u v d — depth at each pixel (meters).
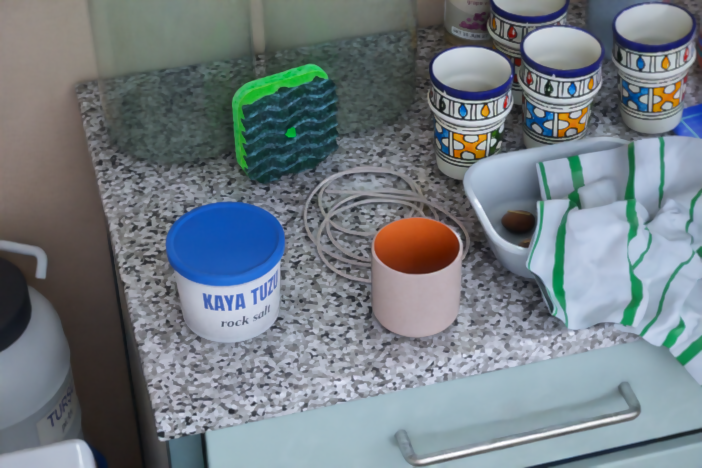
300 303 1.399
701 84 1.653
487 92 1.448
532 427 1.449
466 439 1.434
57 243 1.819
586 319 1.365
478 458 1.457
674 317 1.357
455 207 1.500
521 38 1.563
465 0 1.620
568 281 1.355
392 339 1.362
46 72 1.665
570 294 1.364
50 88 1.679
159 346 1.359
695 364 1.398
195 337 1.367
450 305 1.346
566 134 1.531
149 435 1.734
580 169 1.450
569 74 1.474
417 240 1.383
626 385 1.440
